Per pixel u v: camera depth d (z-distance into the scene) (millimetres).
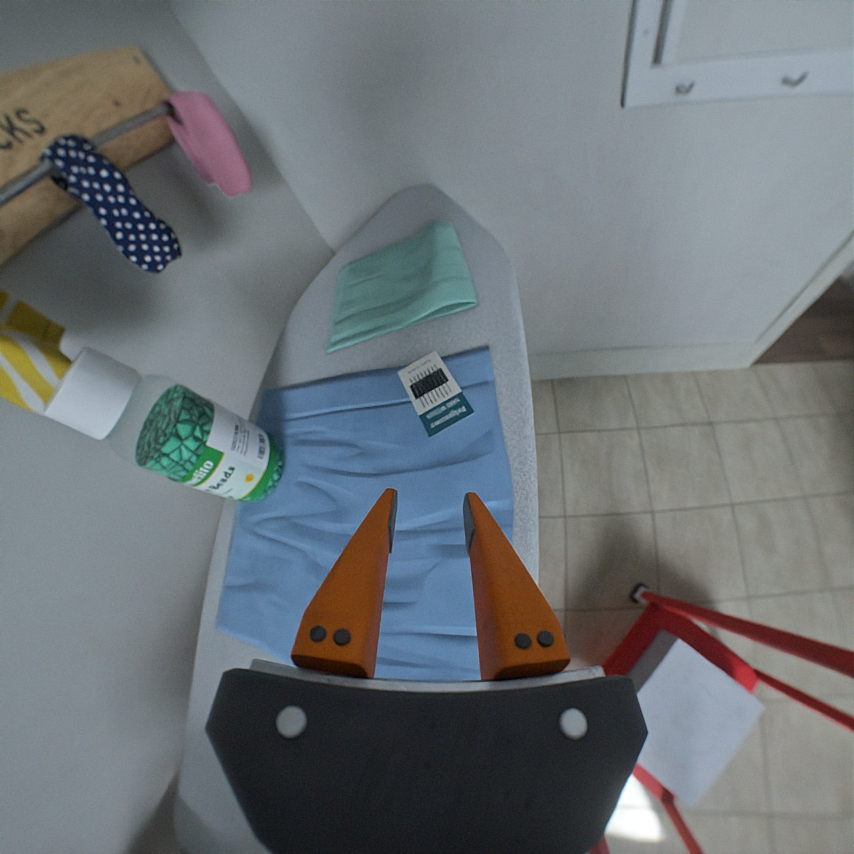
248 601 234
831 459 662
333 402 306
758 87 248
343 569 80
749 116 294
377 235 457
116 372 143
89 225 213
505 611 69
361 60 328
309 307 415
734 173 384
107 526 240
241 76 330
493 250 341
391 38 299
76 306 214
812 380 786
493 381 256
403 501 234
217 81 326
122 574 246
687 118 332
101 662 199
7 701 121
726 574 685
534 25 268
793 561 607
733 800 400
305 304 424
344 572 79
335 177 538
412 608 195
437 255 337
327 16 267
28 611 154
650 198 491
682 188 448
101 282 237
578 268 717
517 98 372
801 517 645
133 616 246
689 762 347
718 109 303
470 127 432
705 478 837
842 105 226
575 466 1031
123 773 178
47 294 186
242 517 280
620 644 597
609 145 415
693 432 916
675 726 391
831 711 250
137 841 160
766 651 540
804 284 543
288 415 321
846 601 493
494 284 311
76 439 218
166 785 210
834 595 515
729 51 231
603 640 745
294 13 259
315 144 465
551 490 1025
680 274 650
